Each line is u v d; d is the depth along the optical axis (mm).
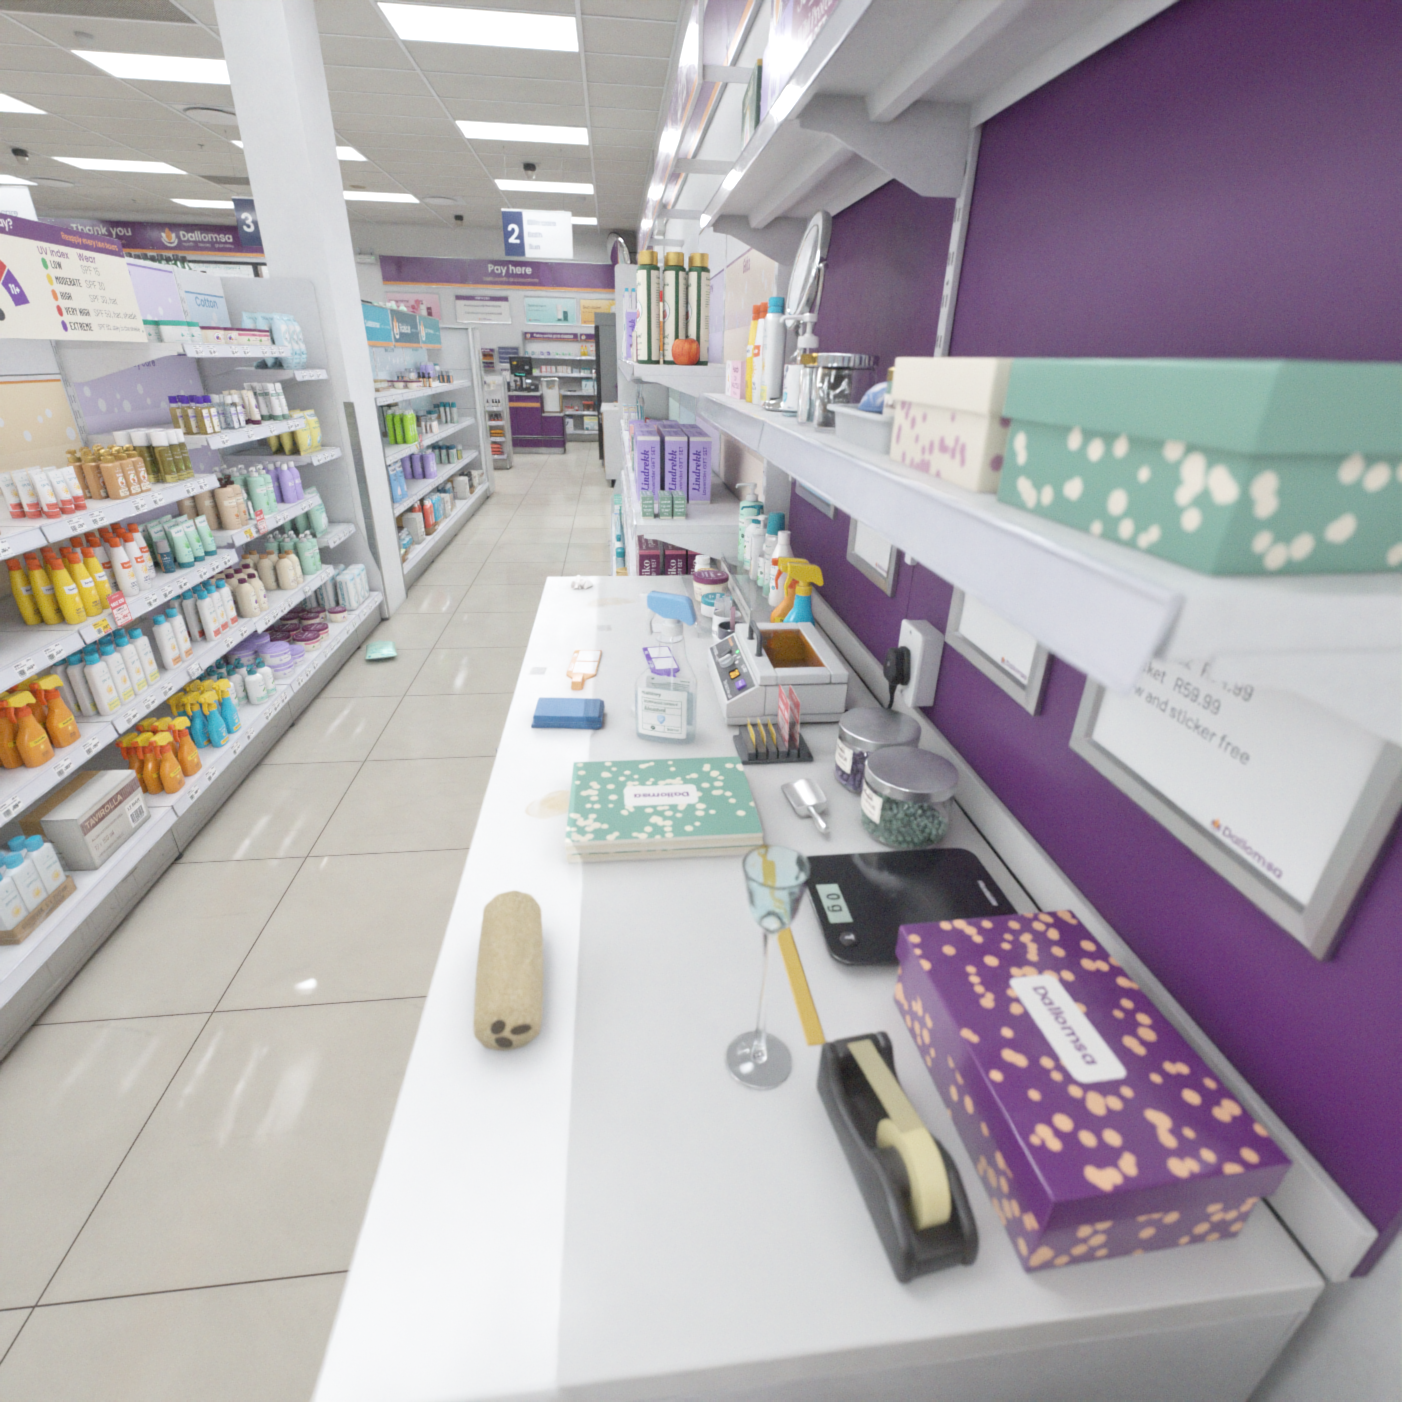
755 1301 467
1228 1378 530
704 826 887
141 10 4456
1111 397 358
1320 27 478
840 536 1530
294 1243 1294
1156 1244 494
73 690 2056
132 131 7005
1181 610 285
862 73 815
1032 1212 465
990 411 475
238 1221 1325
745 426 1166
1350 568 319
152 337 2483
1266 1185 473
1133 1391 521
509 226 7438
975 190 930
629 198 9462
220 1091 1555
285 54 3164
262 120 3250
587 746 1124
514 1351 441
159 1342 1162
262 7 3092
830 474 714
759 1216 514
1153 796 633
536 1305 463
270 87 3205
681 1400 450
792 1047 640
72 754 1899
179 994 1785
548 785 1020
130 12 4483
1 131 7115
